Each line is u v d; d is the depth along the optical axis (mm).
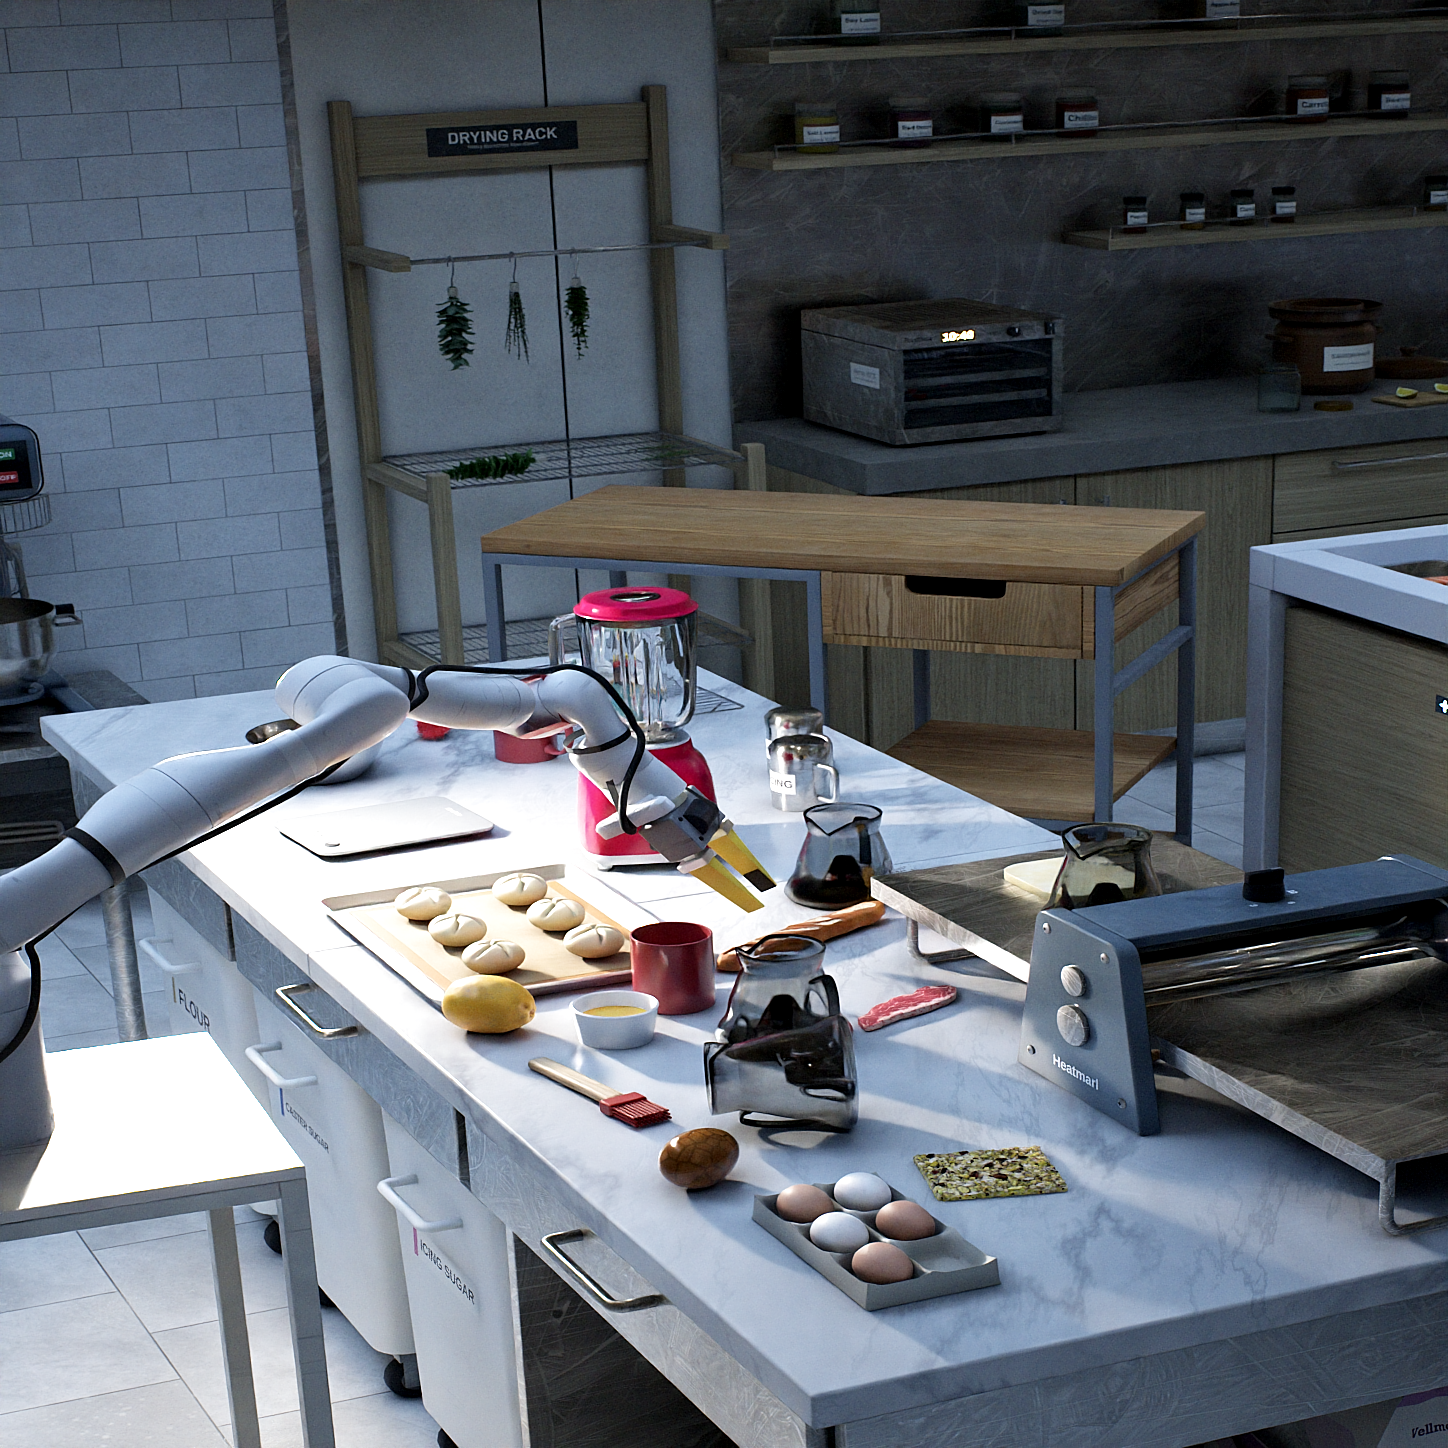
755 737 4249
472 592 6516
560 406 6446
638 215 6366
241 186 6031
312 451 6274
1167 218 6828
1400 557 5270
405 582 6451
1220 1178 2756
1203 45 6714
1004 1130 2876
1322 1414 2632
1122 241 6590
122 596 6227
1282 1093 2692
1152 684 6553
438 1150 3202
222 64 5936
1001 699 6421
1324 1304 2547
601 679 3294
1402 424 6542
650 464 6571
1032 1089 2973
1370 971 2987
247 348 6148
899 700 6328
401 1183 3515
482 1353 3454
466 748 4234
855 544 5074
